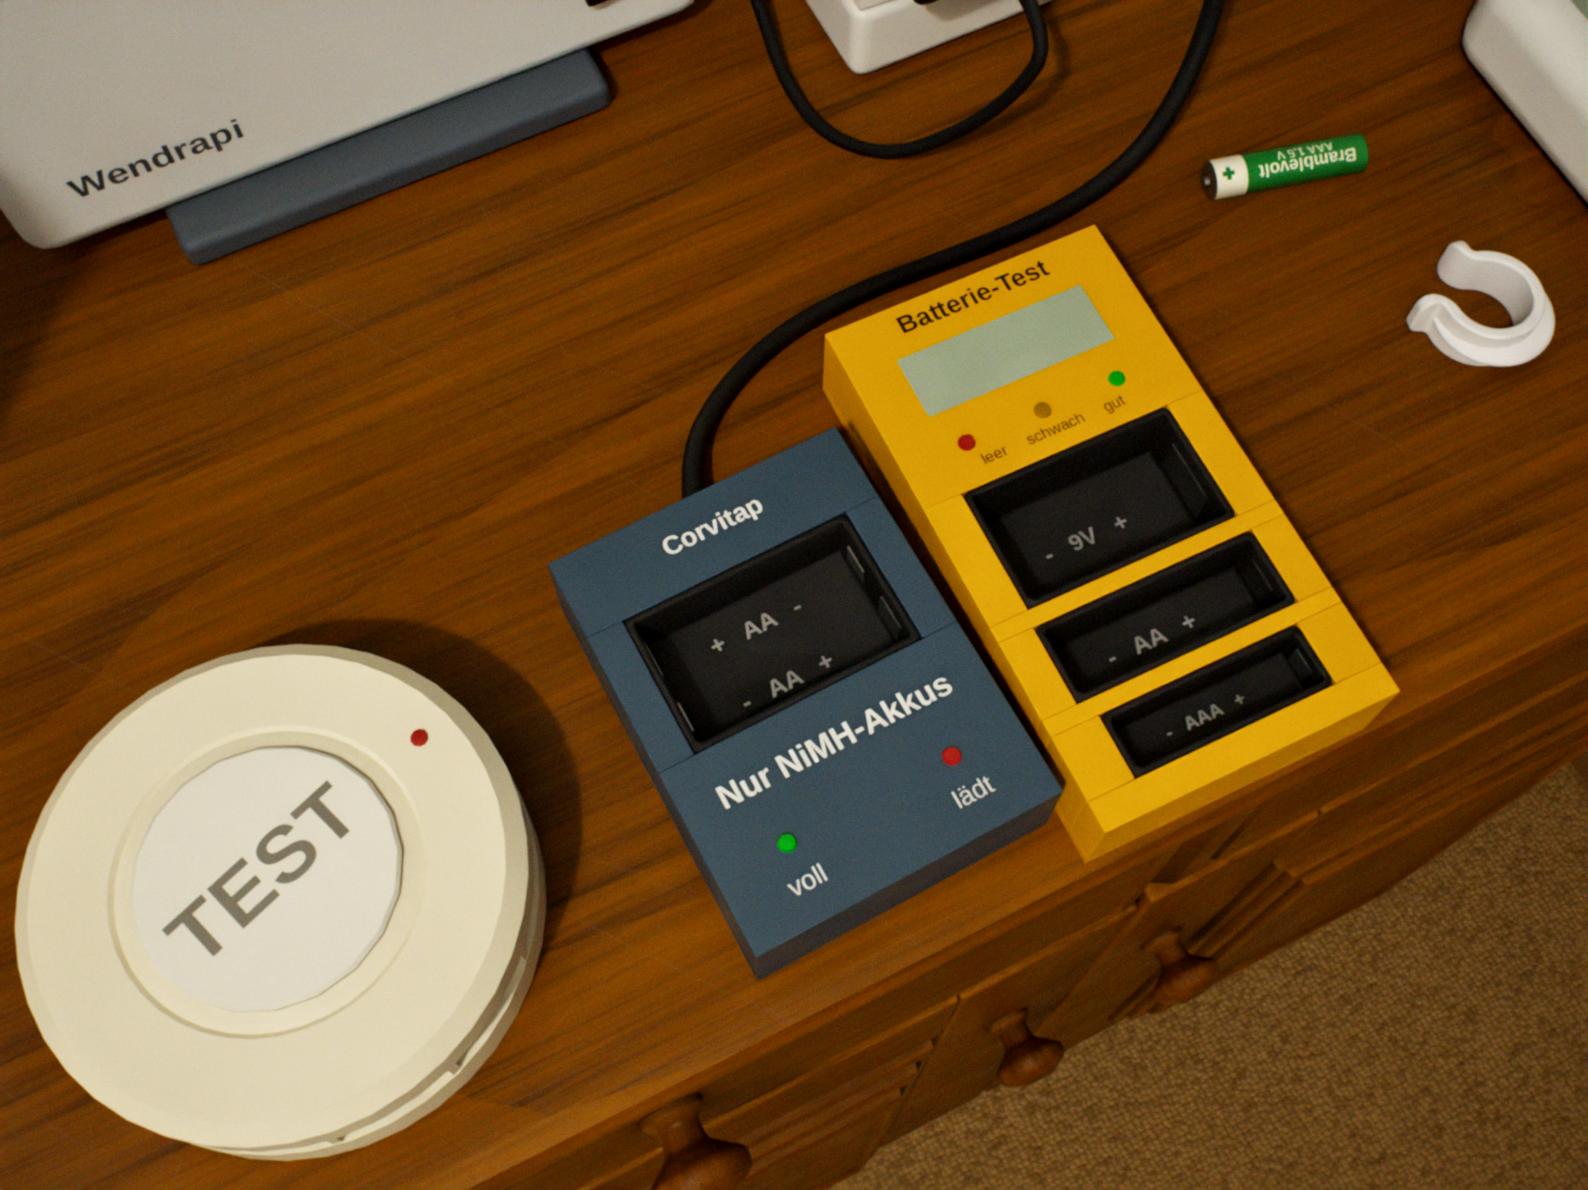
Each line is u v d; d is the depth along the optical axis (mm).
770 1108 576
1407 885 1188
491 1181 357
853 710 366
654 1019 365
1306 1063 1139
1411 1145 1119
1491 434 423
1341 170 447
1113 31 474
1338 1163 1114
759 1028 367
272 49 405
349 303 437
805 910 348
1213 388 428
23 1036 363
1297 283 441
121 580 405
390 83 432
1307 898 774
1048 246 414
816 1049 497
